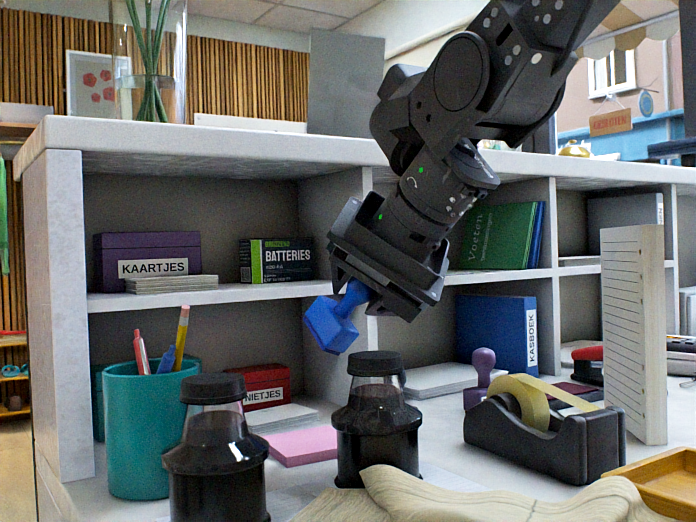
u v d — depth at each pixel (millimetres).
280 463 584
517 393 582
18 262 3790
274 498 498
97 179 724
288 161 677
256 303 833
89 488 532
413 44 3976
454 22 3657
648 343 591
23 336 3801
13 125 3467
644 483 474
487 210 988
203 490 414
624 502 396
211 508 414
